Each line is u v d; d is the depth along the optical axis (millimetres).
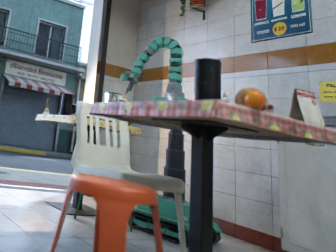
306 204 2130
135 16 4702
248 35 3207
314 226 2067
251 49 3146
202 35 3683
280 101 2810
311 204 2107
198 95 1350
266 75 2964
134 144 4195
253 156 2894
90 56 4460
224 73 3335
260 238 2691
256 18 3173
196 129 1473
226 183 3045
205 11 3727
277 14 3006
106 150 2140
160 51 4191
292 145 2280
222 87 3315
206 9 3721
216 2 3628
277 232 2597
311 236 2068
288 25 2899
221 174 3107
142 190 1075
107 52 4386
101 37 4389
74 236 2145
